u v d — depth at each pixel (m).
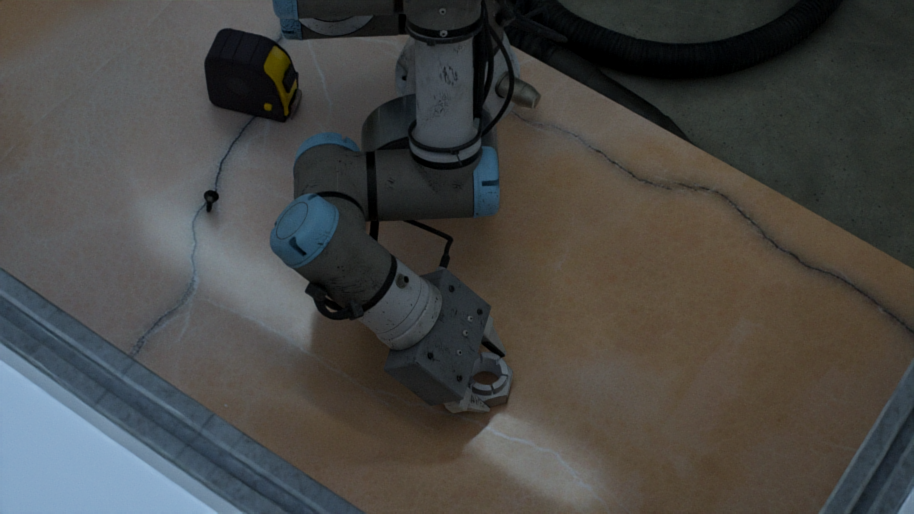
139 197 1.733
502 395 1.601
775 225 1.726
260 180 1.746
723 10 3.030
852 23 3.021
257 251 1.701
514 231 1.717
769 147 2.870
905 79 2.955
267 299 1.671
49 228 1.712
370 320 1.515
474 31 1.456
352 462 1.580
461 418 1.606
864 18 3.028
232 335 1.649
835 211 2.802
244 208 1.728
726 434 1.599
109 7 1.868
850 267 1.700
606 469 1.579
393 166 1.539
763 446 1.593
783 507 1.559
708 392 1.623
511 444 1.592
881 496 0.500
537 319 1.664
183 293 1.674
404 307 1.512
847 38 3.002
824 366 1.639
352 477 1.572
